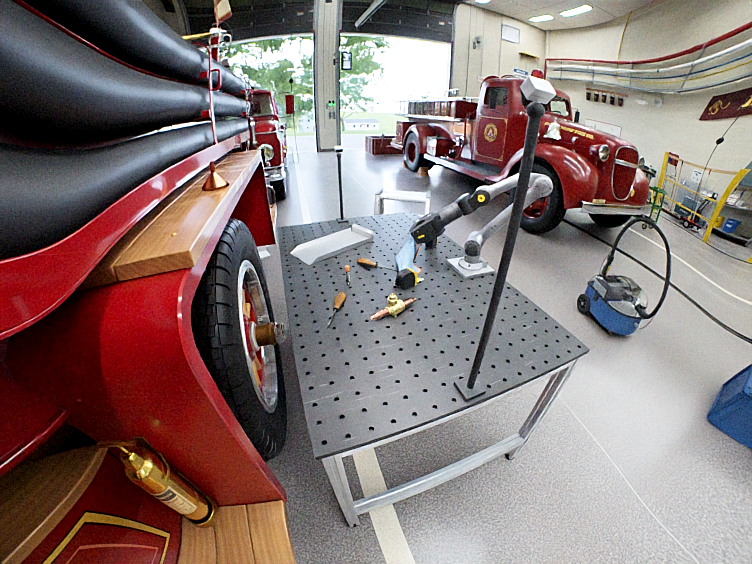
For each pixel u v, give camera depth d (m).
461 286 1.112
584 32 7.593
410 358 0.793
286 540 0.563
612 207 2.960
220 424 0.435
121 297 0.338
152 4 5.134
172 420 0.396
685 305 2.374
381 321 0.923
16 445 0.261
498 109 4.004
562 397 1.546
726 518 0.859
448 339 0.861
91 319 0.304
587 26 7.348
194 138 0.752
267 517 0.609
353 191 5.119
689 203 4.956
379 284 1.106
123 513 0.371
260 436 0.815
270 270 2.672
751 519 0.867
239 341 0.795
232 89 1.415
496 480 1.162
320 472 1.183
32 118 0.232
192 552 0.473
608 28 6.717
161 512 0.469
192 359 0.362
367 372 0.746
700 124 5.333
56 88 0.232
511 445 1.097
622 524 0.862
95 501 0.333
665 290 1.511
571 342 0.853
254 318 1.412
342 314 0.946
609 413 1.420
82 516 0.316
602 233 3.963
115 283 0.363
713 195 5.152
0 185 0.182
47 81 0.225
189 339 0.366
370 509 0.905
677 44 5.394
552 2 6.340
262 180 1.713
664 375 1.612
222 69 1.012
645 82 6.287
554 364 0.776
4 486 0.311
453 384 0.720
